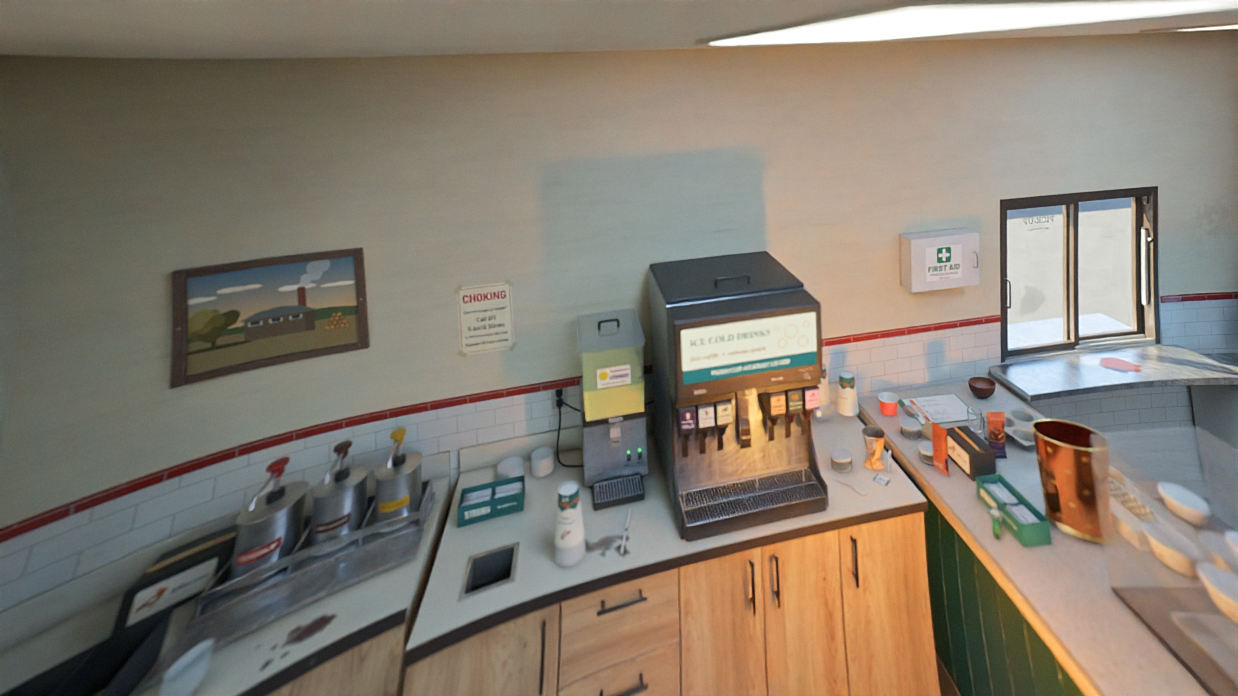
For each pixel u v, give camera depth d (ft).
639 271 9.732
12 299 8.061
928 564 9.249
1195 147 12.108
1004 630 7.874
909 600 8.471
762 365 7.900
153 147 8.163
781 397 8.053
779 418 8.275
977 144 11.010
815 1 2.445
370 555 7.996
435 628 7.056
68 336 8.215
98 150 8.079
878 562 8.331
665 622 7.678
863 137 10.477
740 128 9.944
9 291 8.030
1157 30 8.996
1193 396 12.361
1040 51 11.162
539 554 7.723
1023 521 7.808
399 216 8.843
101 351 8.281
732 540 7.760
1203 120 12.096
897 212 10.741
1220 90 12.119
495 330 9.277
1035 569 7.450
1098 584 7.394
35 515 8.365
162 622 7.522
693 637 7.778
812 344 8.045
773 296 8.281
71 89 7.995
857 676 8.341
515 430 9.472
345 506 8.051
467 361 9.223
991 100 11.006
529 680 7.338
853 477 8.796
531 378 9.466
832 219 10.459
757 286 8.492
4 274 7.978
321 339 8.719
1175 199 12.104
